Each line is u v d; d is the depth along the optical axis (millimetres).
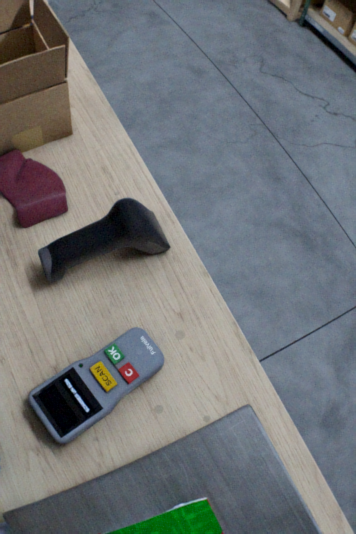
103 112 702
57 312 538
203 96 2037
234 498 410
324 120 2077
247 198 1779
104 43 2165
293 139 1977
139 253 589
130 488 404
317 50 2394
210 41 2275
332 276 1660
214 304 569
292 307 1579
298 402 1418
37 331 523
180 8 2426
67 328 530
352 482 1299
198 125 1938
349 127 2083
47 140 653
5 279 548
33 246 575
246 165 1861
